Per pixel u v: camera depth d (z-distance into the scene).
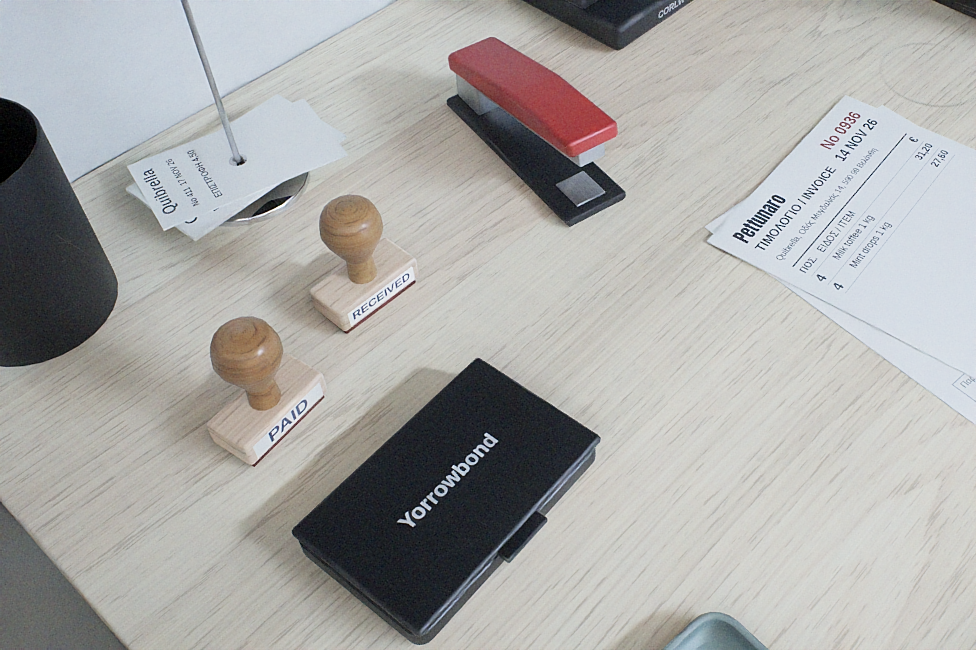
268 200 0.567
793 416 0.484
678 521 0.448
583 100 0.549
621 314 0.523
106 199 0.576
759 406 0.487
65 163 0.581
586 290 0.534
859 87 0.642
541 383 0.495
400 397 0.490
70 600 0.755
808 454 0.470
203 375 0.498
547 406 0.465
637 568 0.434
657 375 0.499
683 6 0.687
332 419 0.482
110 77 0.575
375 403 0.487
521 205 0.574
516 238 0.557
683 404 0.488
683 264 0.546
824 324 0.520
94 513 0.450
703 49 0.667
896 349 0.508
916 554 0.438
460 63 0.591
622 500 0.455
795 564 0.435
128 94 0.589
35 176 0.453
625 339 0.513
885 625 0.418
